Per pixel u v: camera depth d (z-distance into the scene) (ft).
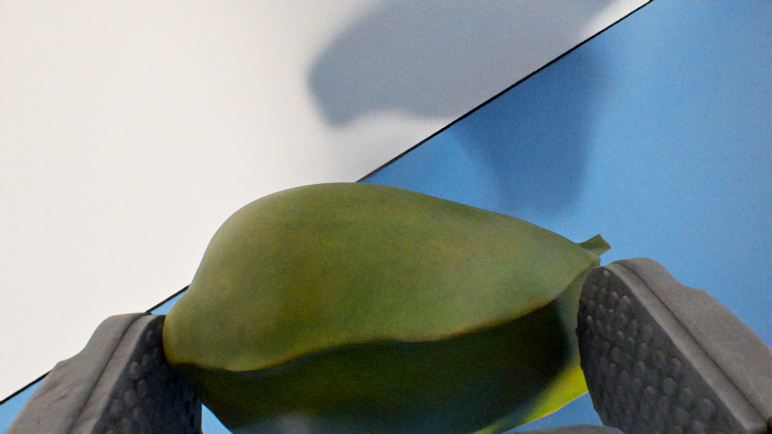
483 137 0.909
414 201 0.359
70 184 0.553
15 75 0.453
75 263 0.625
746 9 1.060
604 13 1.011
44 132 0.501
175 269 0.739
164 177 0.623
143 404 0.302
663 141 0.879
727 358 0.254
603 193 0.827
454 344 0.315
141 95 0.537
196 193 0.670
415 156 0.894
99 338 0.305
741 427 0.226
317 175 0.796
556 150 0.882
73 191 0.561
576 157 0.871
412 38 0.728
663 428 0.287
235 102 0.615
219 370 0.281
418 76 0.790
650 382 0.301
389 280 0.298
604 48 1.019
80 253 0.620
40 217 0.557
